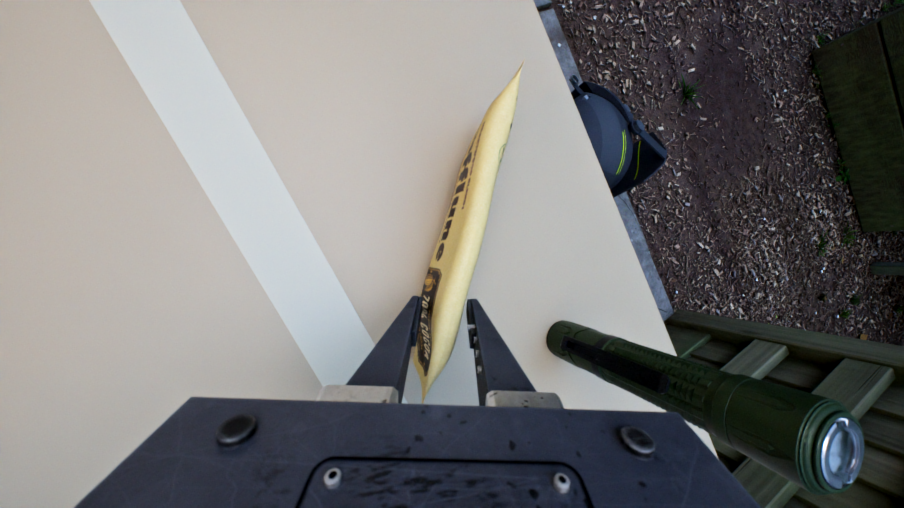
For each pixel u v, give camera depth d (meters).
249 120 0.165
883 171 1.447
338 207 0.178
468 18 0.201
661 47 1.211
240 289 0.164
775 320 1.420
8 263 0.138
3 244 0.137
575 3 1.101
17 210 0.139
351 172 0.180
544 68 0.217
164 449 0.053
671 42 1.231
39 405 0.141
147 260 0.152
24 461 0.139
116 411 0.149
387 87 0.186
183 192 0.157
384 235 0.185
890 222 1.500
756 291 1.373
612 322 0.234
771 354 0.869
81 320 0.145
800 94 1.451
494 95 0.206
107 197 0.148
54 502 0.142
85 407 0.145
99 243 0.147
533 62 0.215
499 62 0.207
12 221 0.138
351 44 0.180
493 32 0.206
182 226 0.156
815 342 0.833
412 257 0.190
